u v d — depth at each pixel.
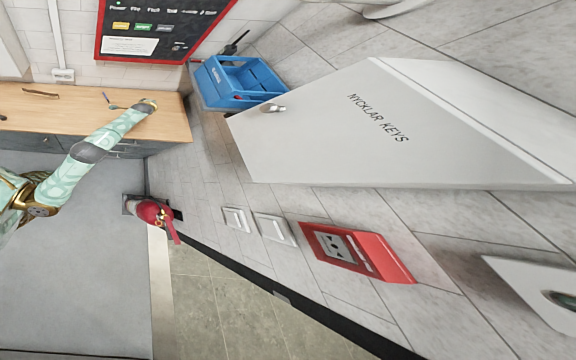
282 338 0.957
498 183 0.169
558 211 0.194
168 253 1.177
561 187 0.164
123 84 0.974
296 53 0.489
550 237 0.195
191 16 0.498
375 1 0.319
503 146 0.169
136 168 1.549
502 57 0.235
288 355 0.921
